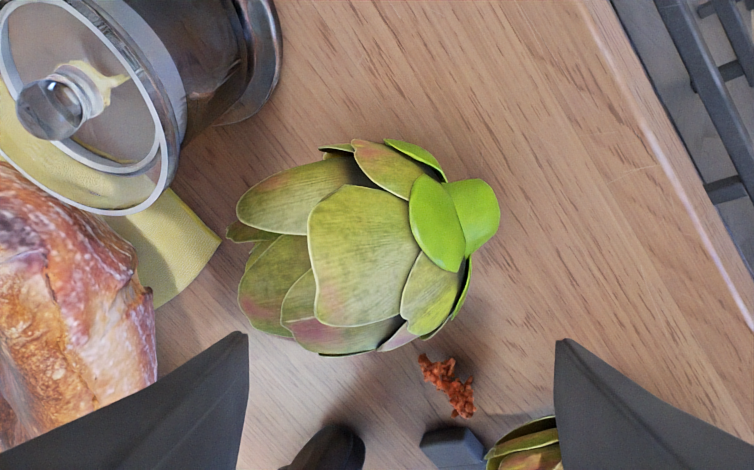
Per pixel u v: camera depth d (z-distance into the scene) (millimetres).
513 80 267
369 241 245
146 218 418
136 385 347
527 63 261
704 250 282
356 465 442
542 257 318
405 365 413
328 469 435
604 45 247
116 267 346
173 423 84
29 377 309
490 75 270
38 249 300
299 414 501
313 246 238
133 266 369
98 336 320
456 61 272
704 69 321
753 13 889
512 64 263
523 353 365
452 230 261
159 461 80
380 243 247
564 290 326
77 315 305
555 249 312
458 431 426
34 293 300
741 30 437
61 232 316
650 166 268
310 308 254
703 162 438
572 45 250
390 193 255
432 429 445
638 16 416
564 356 109
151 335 378
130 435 76
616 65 250
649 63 405
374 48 282
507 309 348
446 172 308
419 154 272
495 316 355
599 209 289
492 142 289
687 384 333
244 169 359
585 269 313
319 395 473
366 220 248
